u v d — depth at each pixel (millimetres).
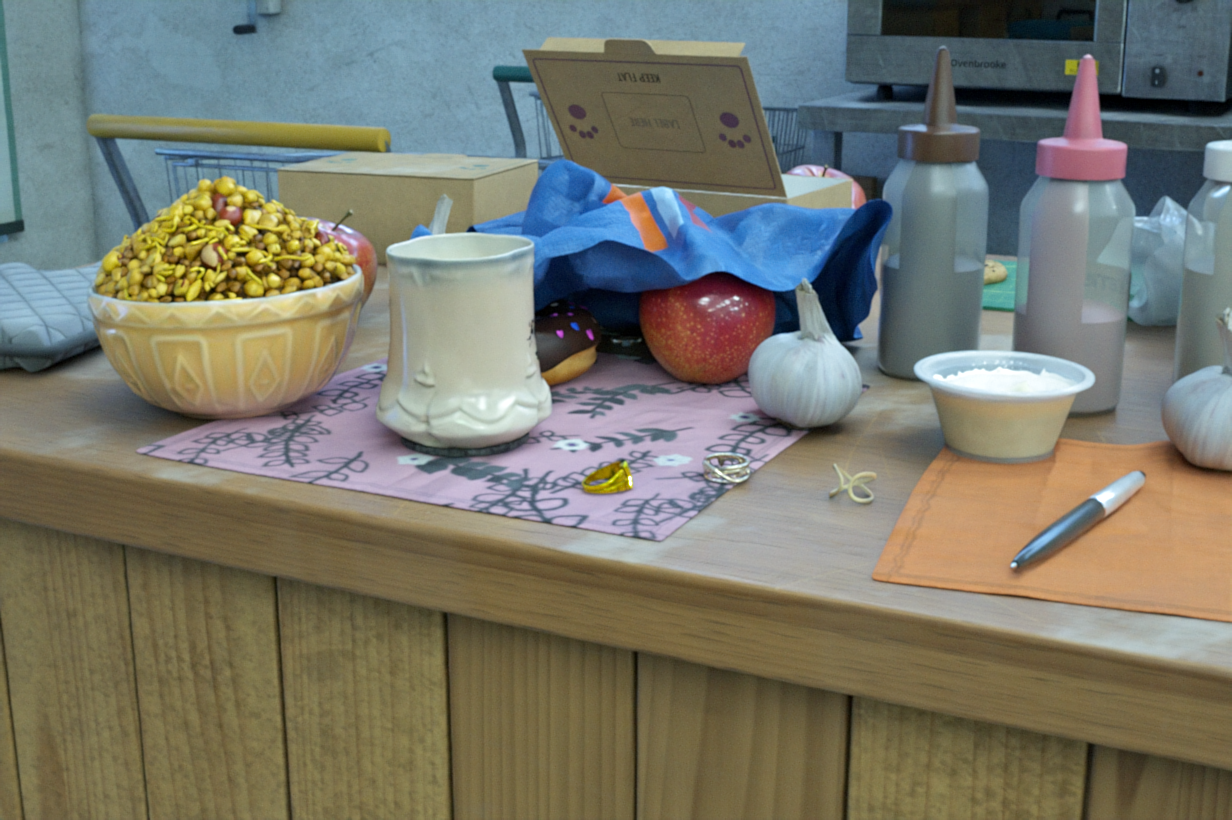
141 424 826
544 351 871
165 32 4027
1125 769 591
